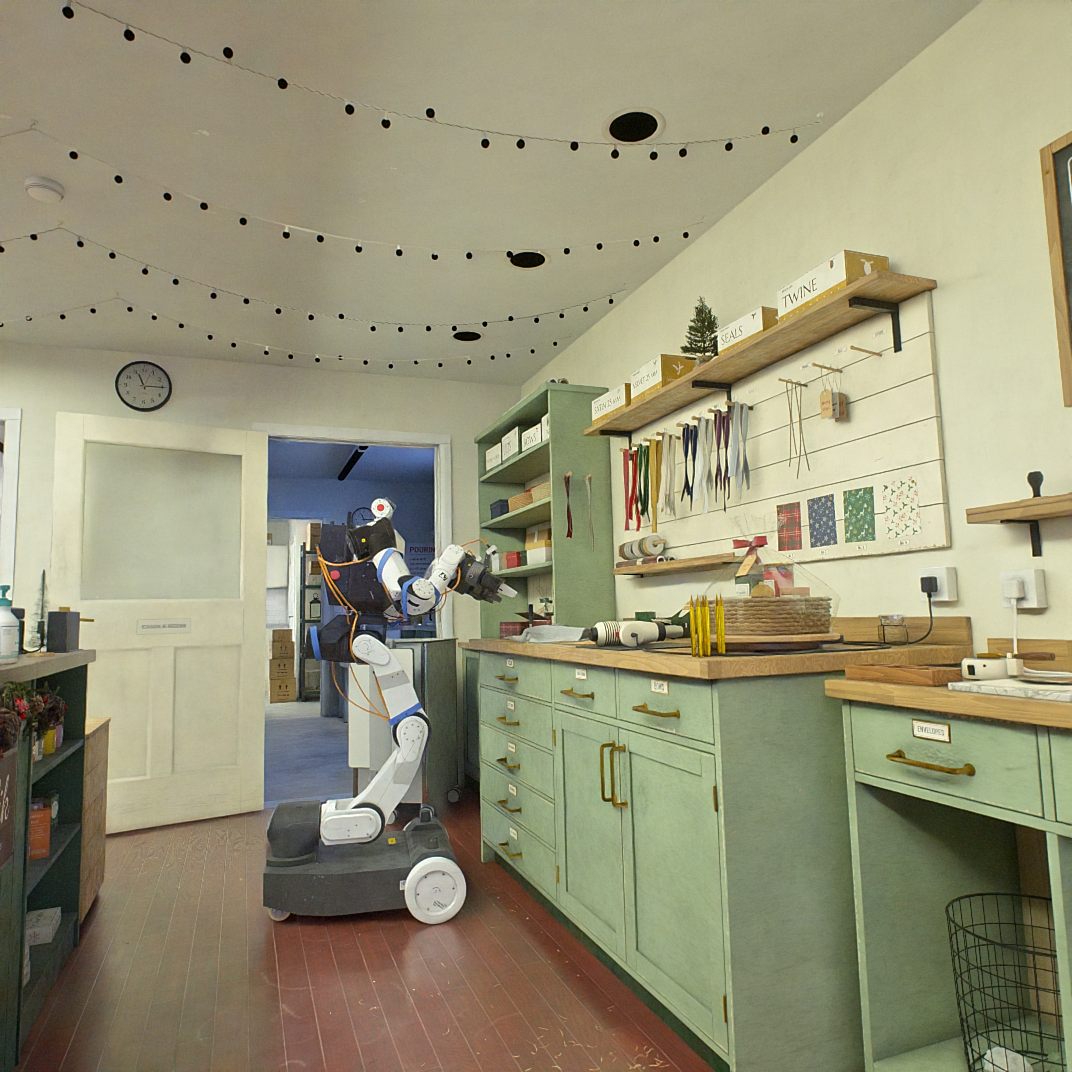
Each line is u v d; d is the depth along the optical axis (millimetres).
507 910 2623
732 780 1597
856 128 2237
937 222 1970
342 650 2769
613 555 3652
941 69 1965
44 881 2400
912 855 1610
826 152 2352
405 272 3251
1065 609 1650
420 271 3245
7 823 1639
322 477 7976
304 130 2286
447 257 3123
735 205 2774
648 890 1880
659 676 1832
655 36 1945
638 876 1928
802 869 1636
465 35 1926
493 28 1905
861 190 2216
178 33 1896
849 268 2024
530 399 3803
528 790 2650
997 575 1799
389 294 3469
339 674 7921
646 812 1895
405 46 1958
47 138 2293
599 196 2691
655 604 3286
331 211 2747
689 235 2989
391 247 3027
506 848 2859
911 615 2029
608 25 1905
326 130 2289
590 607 3581
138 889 2919
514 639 2842
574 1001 2001
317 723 7356
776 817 1626
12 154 2367
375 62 2012
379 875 2555
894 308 2051
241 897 2808
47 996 2090
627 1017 1916
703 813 1662
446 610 4589
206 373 4260
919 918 1600
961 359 1898
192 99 2138
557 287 3439
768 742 1638
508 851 2837
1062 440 1661
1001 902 1684
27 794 1834
